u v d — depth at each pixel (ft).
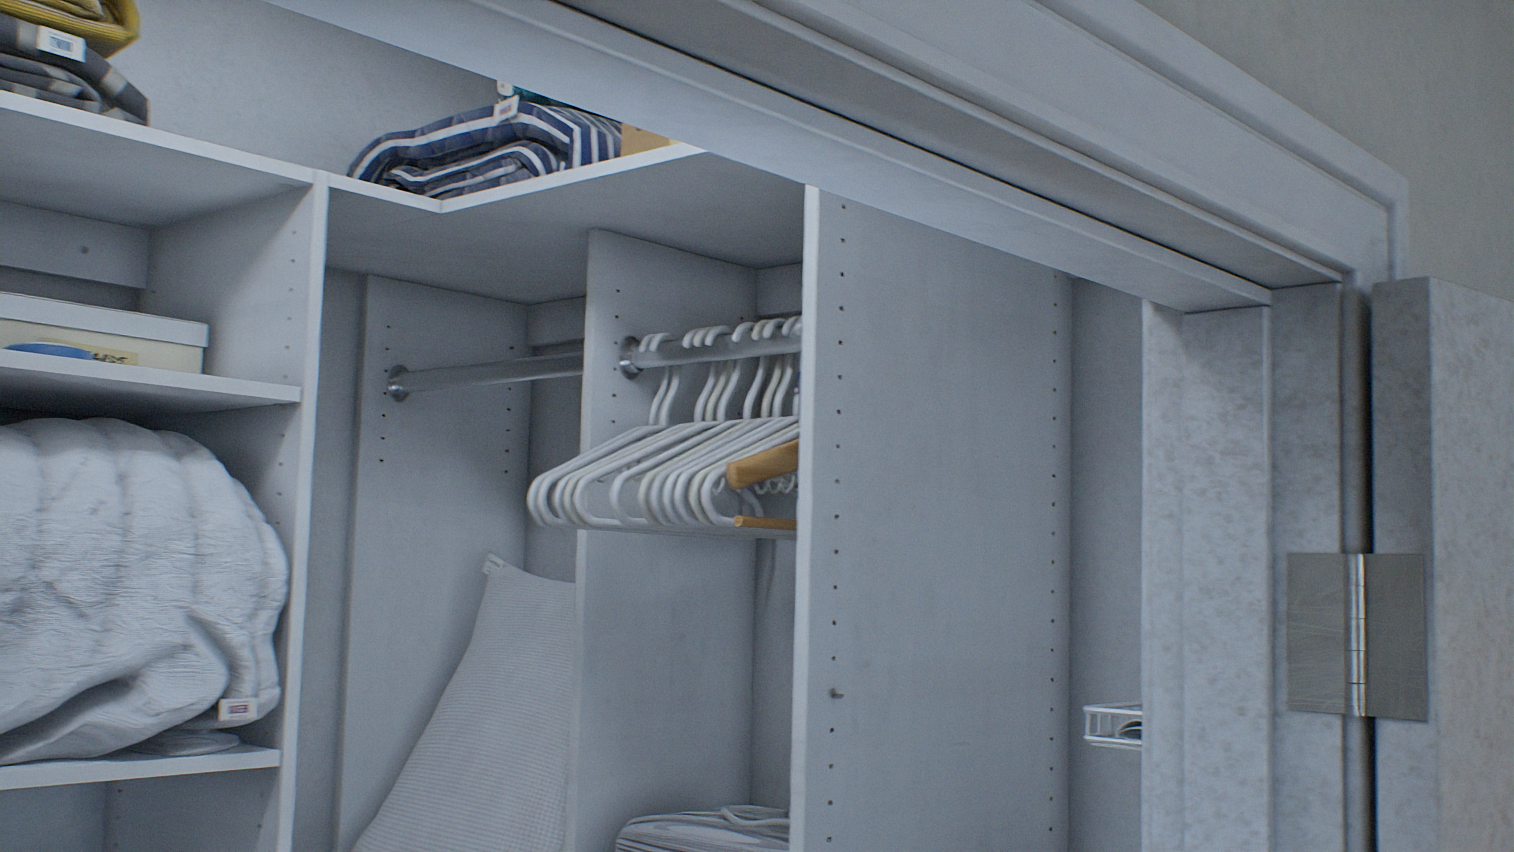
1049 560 5.327
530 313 7.556
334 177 5.330
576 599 5.725
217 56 6.408
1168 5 2.283
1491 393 2.777
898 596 4.632
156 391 4.996
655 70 1.615
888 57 1.698
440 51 1.567
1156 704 2.938
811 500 4.332
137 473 4.852
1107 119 2.070
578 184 5.193
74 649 4.600
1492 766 2.697
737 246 6.102
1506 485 2.796
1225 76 2.296
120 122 4.752
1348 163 2.686
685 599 6.118
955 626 4.861
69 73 4.866
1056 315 5.437
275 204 5.440
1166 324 2.996
